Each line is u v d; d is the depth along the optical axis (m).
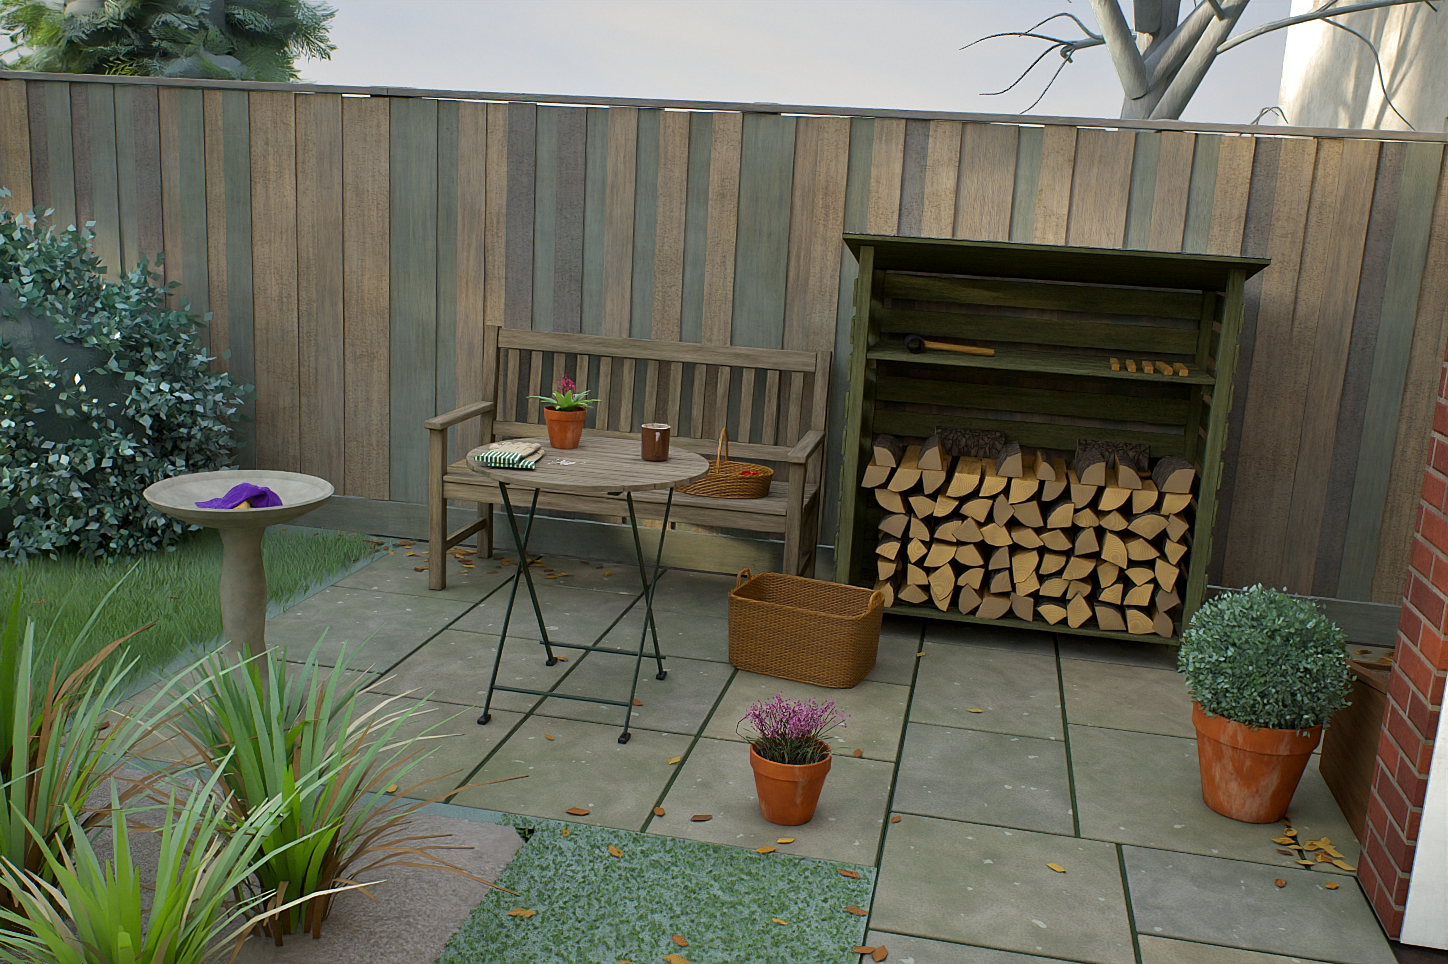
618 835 3.087
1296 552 4.822
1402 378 4.633
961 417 4.878
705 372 5.026
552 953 2.608
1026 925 2.804
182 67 10.098
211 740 2.791
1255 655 3.193
